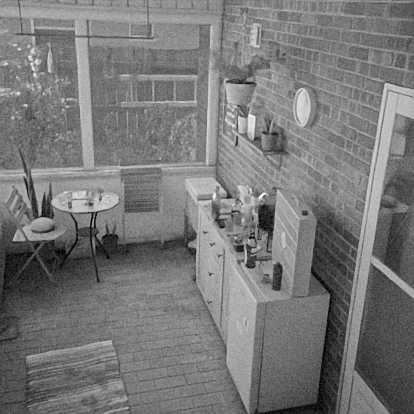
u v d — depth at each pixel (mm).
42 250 5086
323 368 3373
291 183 3669
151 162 5273
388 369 2688
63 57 7002
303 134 3439
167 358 3841
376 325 2761
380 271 2690
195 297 4626
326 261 3233
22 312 4335
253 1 4179
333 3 2979
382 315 2701
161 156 5356
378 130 2618
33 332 4087
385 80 2540
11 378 3612
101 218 5387
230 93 3448
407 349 2523
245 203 4048
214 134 5377
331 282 3187
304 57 3362
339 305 3112
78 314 4325
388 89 2522
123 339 4032
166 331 4144
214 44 5050
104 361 3778
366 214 2767
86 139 5058
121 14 4743
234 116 4751
